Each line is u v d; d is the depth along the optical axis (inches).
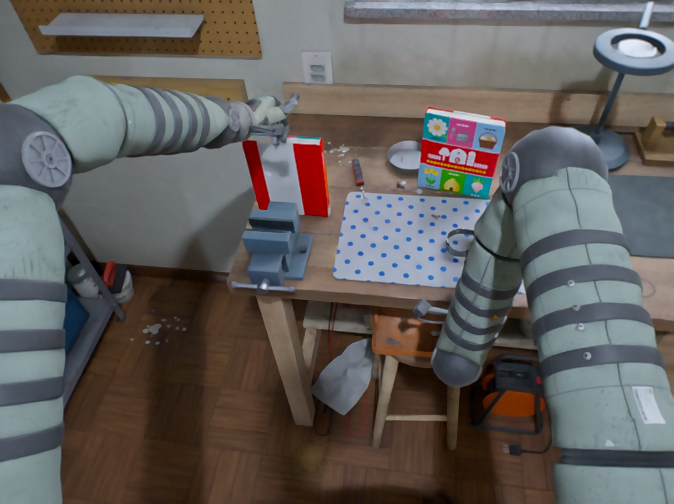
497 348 74.37
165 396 72.20
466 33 47.55
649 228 42.44
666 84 48.55
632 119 50.94
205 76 55.11
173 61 54.26
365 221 44.69
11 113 14.96
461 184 45.40
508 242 23.29
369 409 69.36
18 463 13.49
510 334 66.01
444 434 66.62
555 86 50.31
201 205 71.18
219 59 53.30
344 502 61.88
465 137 41.62
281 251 38.03
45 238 15.06
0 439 13.29
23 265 14.34
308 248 42.44
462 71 50.49
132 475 65.30
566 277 17.44
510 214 22.37
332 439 66.97
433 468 63.92
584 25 45.50
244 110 30.65
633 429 14.71
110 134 18.63
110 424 69.92
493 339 28.76
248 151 41.07
